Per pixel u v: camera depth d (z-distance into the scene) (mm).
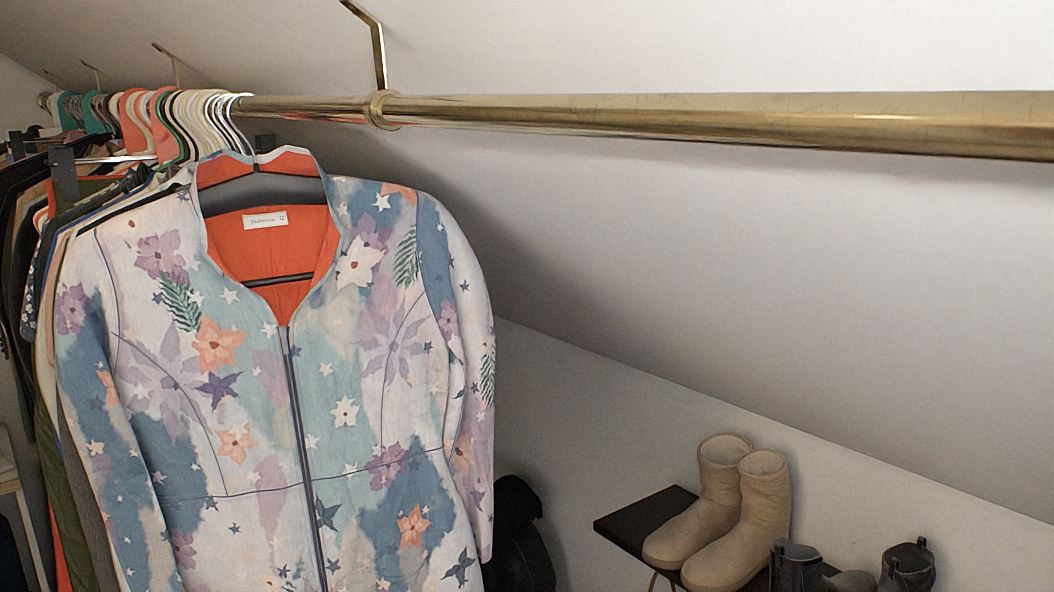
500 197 1051
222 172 1036
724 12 430
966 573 1379
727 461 1739
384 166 1232
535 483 2472
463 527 1231
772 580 1383
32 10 1502
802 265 729
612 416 2087
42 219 1358
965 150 310
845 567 1584
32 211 1437
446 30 636
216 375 1060
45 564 2832
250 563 1140
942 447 1123
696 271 917
